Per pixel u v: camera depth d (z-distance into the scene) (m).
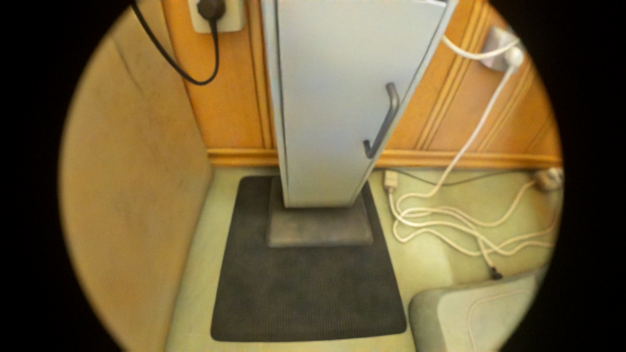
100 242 0.221
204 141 0.580
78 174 0.192
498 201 0.593
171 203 0.387
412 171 0.658
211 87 0.470
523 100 0.509
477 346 0.298
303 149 0.314
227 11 0.329
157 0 0.294
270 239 0.464
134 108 0.281
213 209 0.534
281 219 0.497
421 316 0.362
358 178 0.394
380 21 0.166
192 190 0.473
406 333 0.372
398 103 0.209
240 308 0.381
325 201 0.492
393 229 0.511
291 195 0.459
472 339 0.306
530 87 0.477
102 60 0.209
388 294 0.409
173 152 0.393
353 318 0.379
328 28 0.172
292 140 0.296
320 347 0.355
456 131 0.588
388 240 0.500
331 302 0.397
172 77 0.376
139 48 0.276
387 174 0.614
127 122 0.269
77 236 0.186
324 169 0.363
